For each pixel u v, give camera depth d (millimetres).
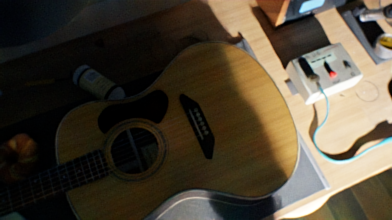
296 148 663
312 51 886
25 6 226
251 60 742
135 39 889
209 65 734
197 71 727
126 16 897
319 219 1602
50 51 868
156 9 922
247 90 712
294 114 812
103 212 605
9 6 223
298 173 748
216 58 741
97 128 669
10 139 765
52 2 235
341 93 838
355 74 800
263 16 928
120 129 669
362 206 1630
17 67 848
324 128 799
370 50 877
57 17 244
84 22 853
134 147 735
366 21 914
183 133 669
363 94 838
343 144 784
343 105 825
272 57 876
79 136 661
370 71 865
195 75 723
